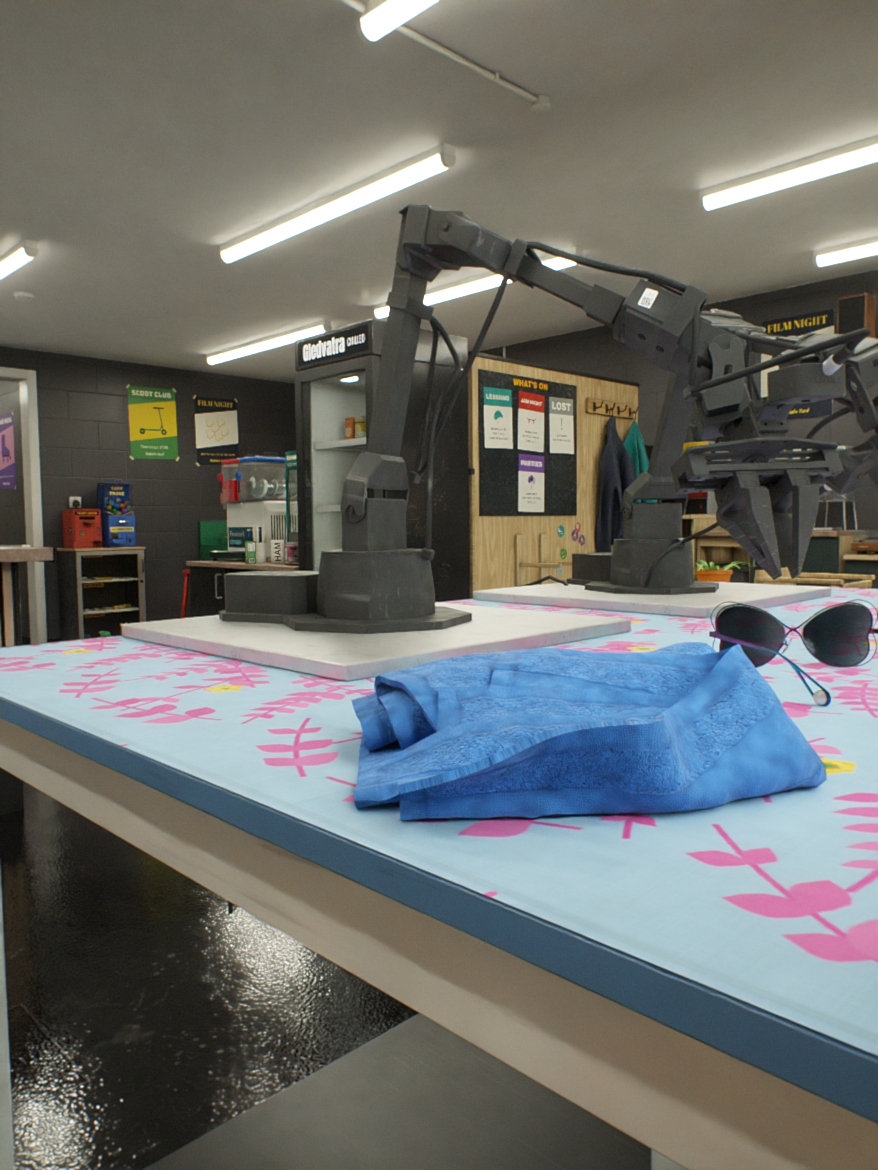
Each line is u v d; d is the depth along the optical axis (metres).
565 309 5.440
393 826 0.360
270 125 2.885
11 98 2.684
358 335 3.731
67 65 2.495
